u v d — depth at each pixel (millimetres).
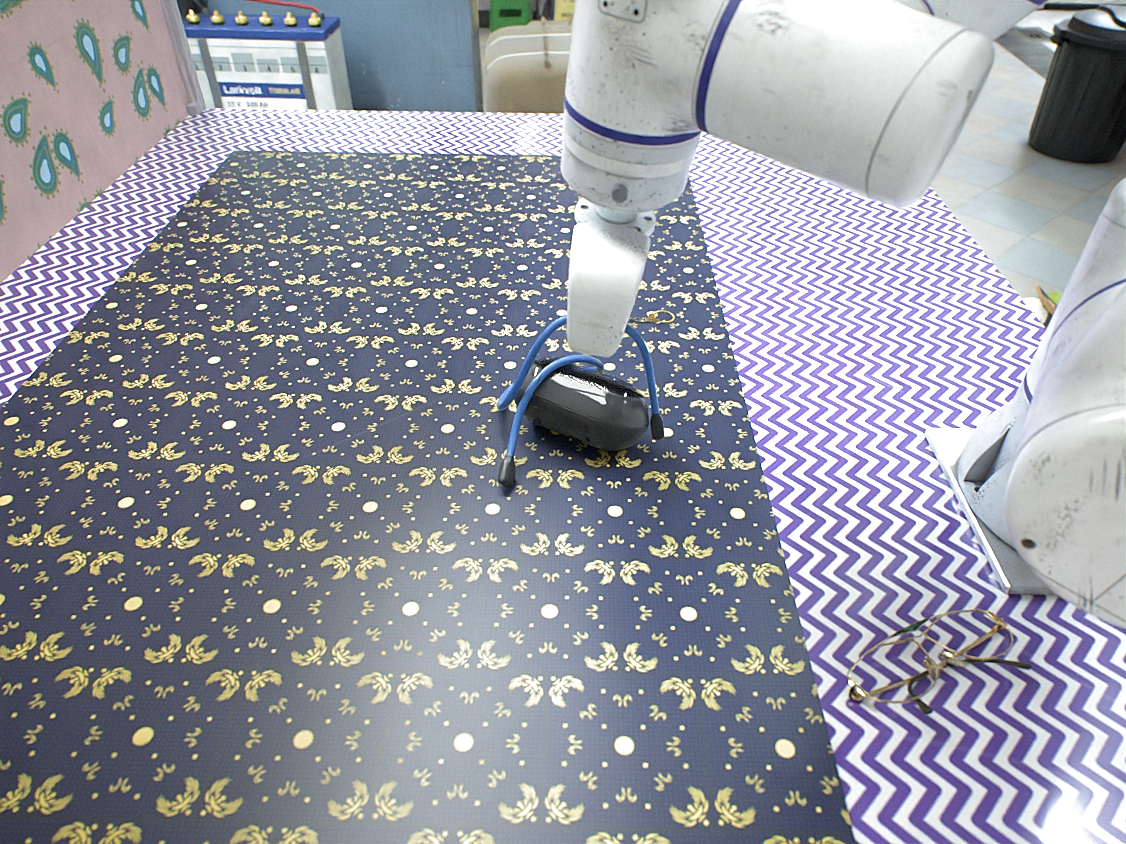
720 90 461
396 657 594
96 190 1210
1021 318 972
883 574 663
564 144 567
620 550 677
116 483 733
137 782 520
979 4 495
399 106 3084
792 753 540
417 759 534
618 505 718
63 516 701
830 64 427
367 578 651
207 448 771
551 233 1128
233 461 757
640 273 556
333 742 542
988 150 3707
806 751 541
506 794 516
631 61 482
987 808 515
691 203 1209
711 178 1289
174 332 925
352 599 635
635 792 518
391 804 511
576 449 775
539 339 708
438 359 889
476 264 1057
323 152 1351
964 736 553
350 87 3048
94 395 833
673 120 508
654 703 567
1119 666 597
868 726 558
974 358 905
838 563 671
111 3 1240
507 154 1352
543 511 711
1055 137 3590
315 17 2642
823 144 447
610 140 522
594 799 514
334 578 651
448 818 504
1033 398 514
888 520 710
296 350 900
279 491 727
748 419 813
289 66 2688
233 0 2874
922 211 1202
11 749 536
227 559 665
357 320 949
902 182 437
